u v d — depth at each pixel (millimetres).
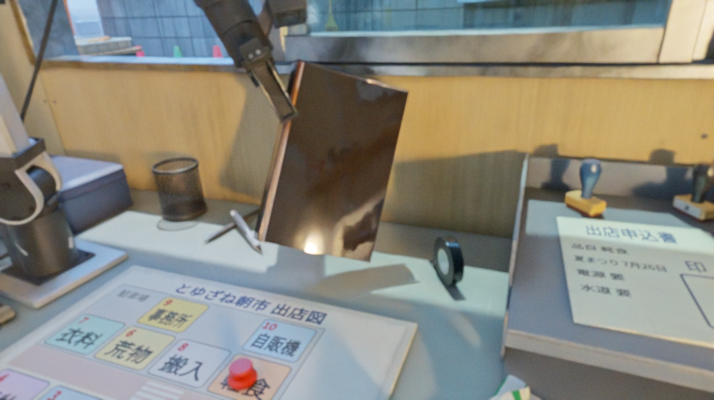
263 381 475
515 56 632
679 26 557
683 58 567
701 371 346
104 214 867
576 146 652
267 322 561
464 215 756
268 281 654
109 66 888
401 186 776
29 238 645
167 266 704
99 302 616
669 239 515
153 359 512
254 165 872
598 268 468
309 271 673
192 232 804
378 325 547
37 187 627
